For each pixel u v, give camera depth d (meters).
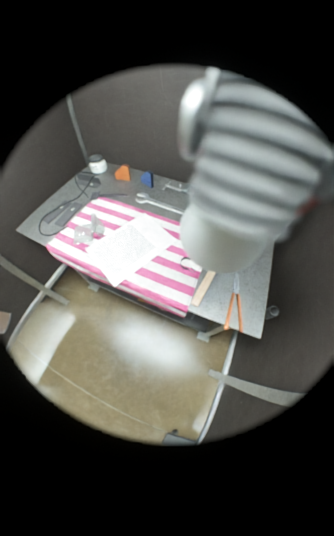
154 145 0.797
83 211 0.748
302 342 0.429
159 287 0.572
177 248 0.661
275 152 0.090
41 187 0.819
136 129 0.758
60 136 0.791
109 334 1.250
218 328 0.872
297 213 0.123
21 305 0.928
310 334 0.412
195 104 0.105
